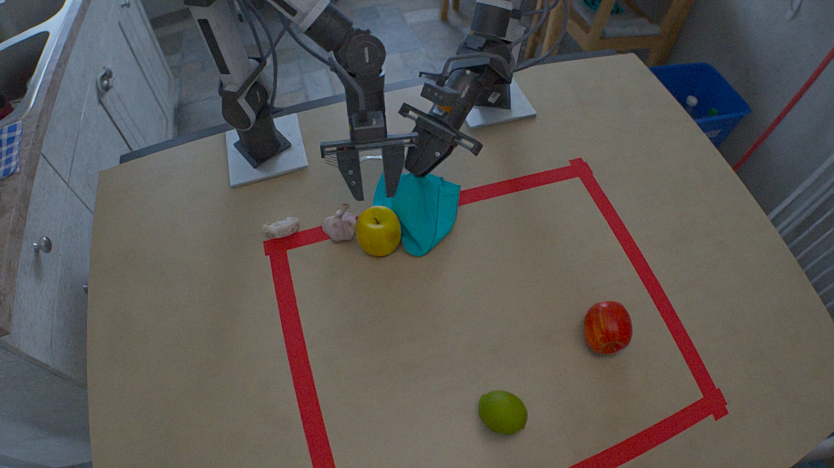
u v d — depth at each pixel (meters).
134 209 0.801
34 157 0.692
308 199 0.820
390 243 0.727
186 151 0.878
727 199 0.856
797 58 1.301
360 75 0.617
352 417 0.627
